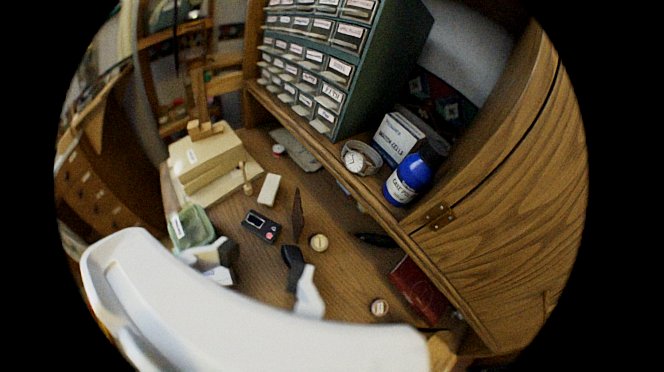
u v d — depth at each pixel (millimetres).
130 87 402
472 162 103
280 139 520
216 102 733
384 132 253
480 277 112
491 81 177
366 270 328
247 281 263
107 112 249
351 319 252
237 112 1225
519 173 65
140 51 226
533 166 50
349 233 370
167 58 504
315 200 415
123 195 370
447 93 282
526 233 60
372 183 238
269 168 444
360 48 213
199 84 320
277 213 371
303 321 53
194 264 74
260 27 281
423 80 312
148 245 58
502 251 87
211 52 517
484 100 214
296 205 289
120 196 345
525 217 62
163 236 729
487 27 104
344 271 319
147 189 668
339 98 218
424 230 169
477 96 224
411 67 241
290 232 350
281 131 545
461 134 274
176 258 63
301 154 497
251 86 364
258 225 321
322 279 300
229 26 637
